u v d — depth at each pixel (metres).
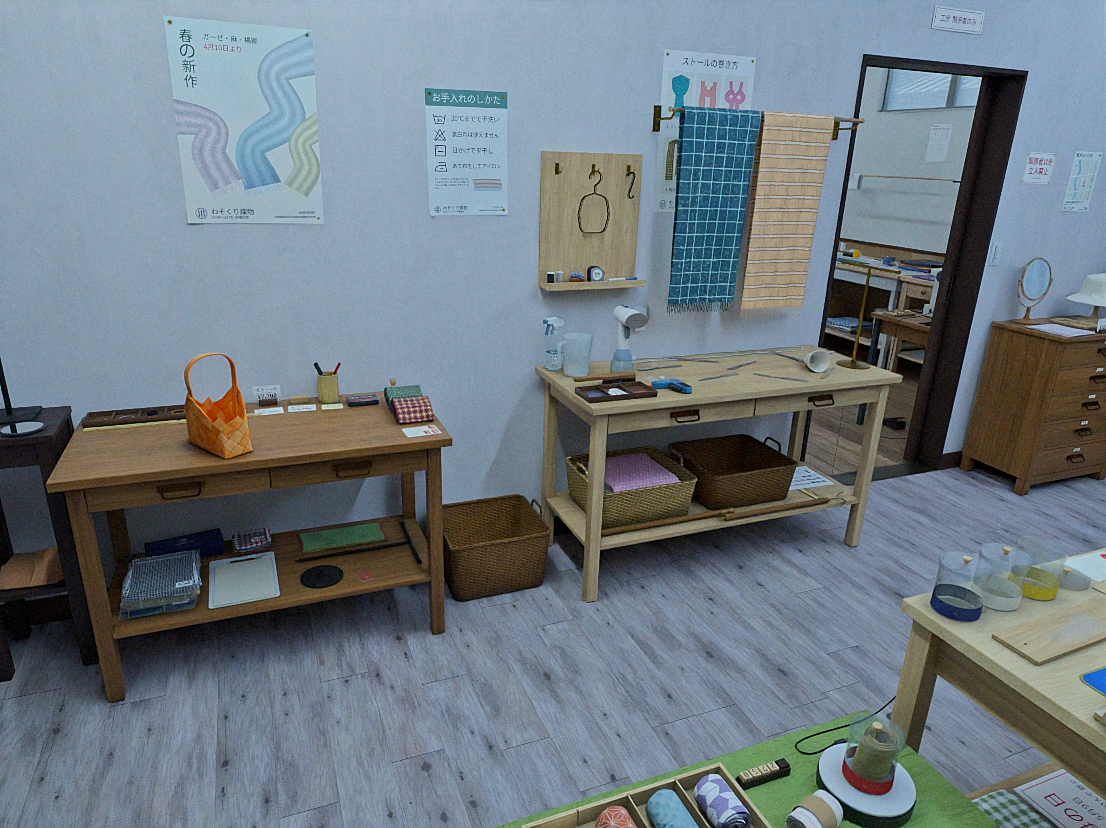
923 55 3.224
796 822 1.323
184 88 2.246
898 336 4.500
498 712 2.242
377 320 2.696
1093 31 3.548
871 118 6.753
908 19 3.136
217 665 2.405
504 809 1.911
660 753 2.108
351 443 2.266
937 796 1.444
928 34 3.198
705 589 2.920
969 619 1.483
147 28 2.166
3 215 2.180
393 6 2.389
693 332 3.236
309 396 2.692
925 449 4.192
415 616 2.692
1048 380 3.653
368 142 2.491
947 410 4.032
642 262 3.030
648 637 2.616
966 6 3.226
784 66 2.987
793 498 3.179
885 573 3.077
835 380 2.913
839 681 2.425
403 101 2.491
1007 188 3.666
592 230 2.884
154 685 2.307
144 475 2.022
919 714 1.606
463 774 2.015
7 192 2.166
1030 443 3.771
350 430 2.370
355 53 2.391
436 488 2.404
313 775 1.996
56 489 1.950
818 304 3.450
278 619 2.649
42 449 2.129
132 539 2.618
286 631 2.585
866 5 3.039
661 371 2.958
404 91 2.483
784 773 1.476
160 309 2.416
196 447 2.198
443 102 2.539
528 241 2.817
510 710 2.252
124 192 2.275
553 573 2.997
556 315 2.961
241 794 1.930
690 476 2.976
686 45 2.803
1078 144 3.753
